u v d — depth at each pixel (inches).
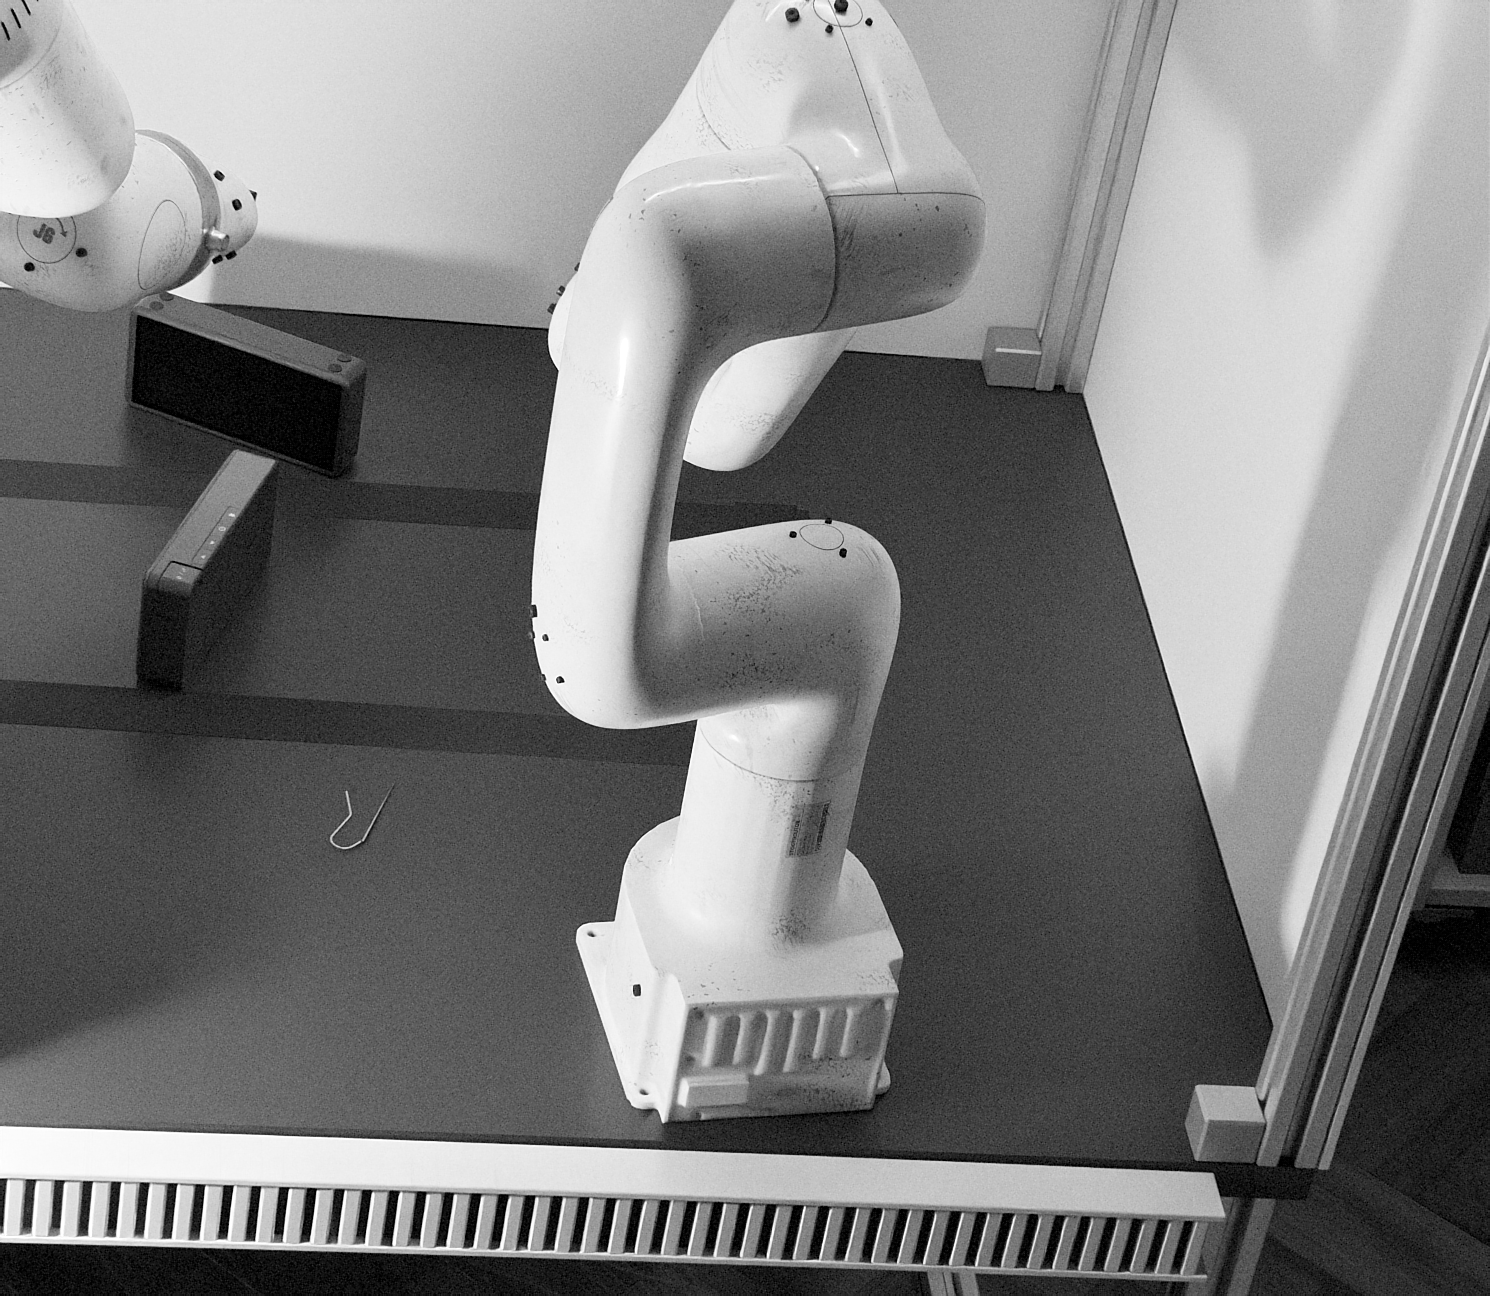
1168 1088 79.27
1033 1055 79.44
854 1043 76.20
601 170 95.30
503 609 88.50
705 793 74.97
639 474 67.62
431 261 96.32
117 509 89.30
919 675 88.85
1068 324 97.83
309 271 96.15
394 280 96.53
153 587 83.11
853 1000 75.56
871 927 77.11
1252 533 84.53
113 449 91.09
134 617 86.31
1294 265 82.84
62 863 79.69
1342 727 78.02
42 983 76.89
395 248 96.01
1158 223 93.23
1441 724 71.74
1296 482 81.79
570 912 80.77
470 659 86.89
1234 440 86.21
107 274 73.89
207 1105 74.93
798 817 74.48
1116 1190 76.93
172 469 90.82
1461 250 73.14
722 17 93.24
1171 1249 77.25
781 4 69.02
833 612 72.05
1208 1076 79.73
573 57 93.47
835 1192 75.73
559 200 95.67
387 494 91.28
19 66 67.40
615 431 67.38
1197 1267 77.90
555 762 84.51
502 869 81.51
